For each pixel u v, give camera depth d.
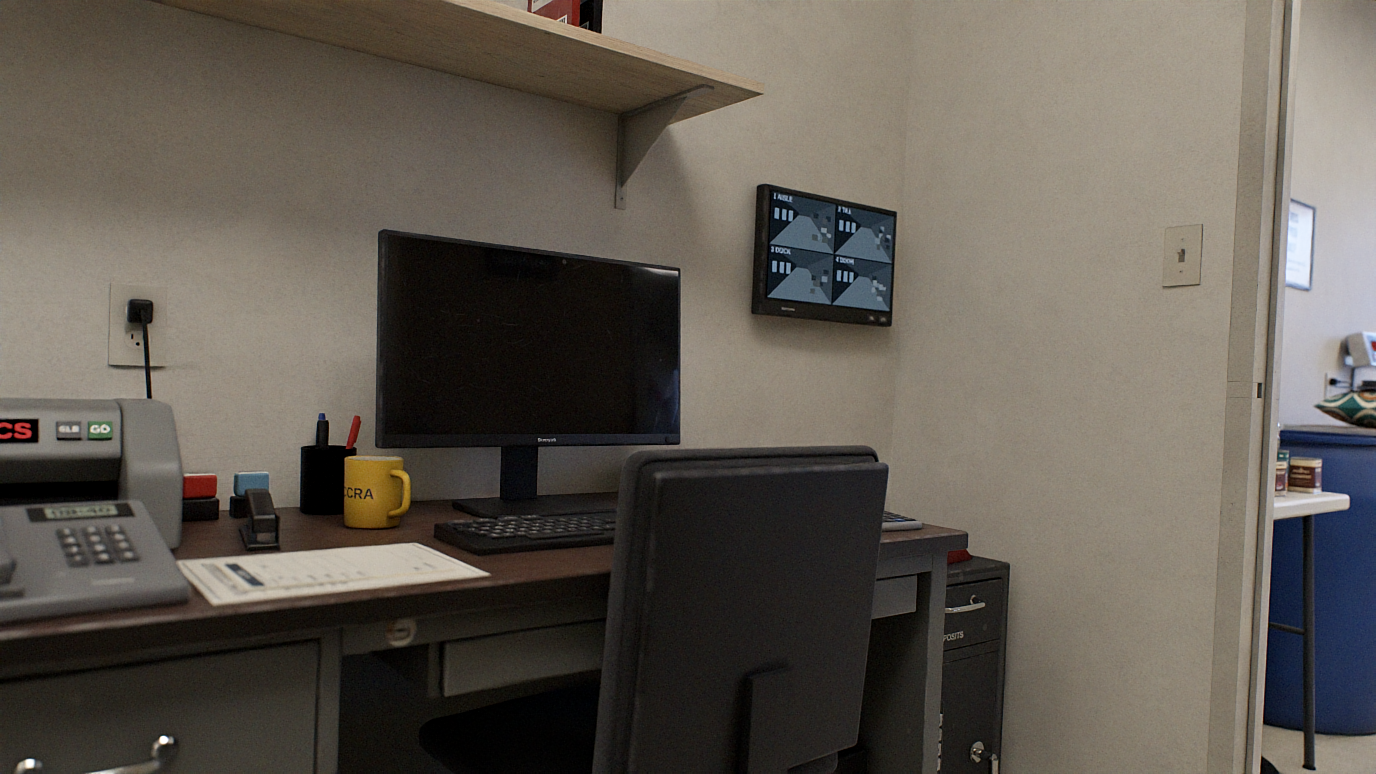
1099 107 1.916
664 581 1.028
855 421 2.245
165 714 0.850
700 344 1.951
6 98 1.235
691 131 1.916
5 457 1.027
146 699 0.840
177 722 0.856
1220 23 1.731
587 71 1.553
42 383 1.270
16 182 1.245
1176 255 1.779
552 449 1.749
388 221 1.547
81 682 0.810
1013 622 2.046
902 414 2.306
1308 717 2.509
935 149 2.246
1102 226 1.905
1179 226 1.777
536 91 1.676
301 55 1.455
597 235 1.790
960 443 2.168
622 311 1.601
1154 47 1.829
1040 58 2.027
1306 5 3.739
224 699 0.879
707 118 1.940
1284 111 1.691
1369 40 4.165
